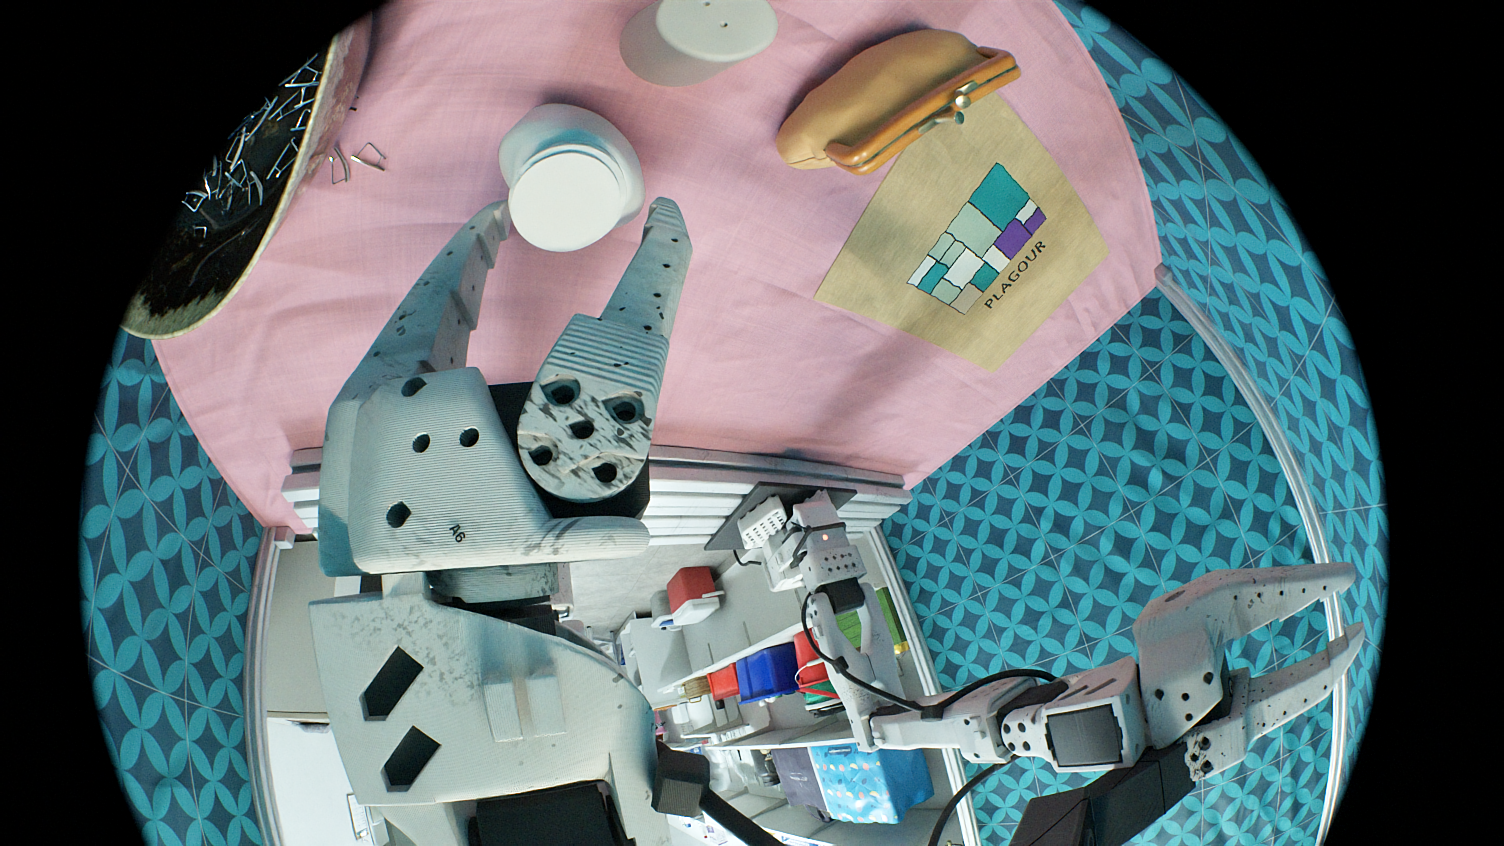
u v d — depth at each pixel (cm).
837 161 9.2
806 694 164.0
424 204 9.0
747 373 27.3
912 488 55.5
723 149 11.7
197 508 9.1
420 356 5.1
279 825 11.2
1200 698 5.5
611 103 8.3
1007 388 35.3
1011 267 19.6
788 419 33.7
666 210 7.1
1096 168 9.1
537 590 6.2
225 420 9.6
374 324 13.1
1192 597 6.5
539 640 5.6
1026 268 19.6
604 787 9.4
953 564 50.0
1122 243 14.8
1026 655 40.0
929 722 19.7
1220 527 17.8
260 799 10.6
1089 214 13.2
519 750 5.3
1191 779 5.2
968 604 47.9
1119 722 8.1
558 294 17.1
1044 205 13.8
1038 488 38.2
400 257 10.8
